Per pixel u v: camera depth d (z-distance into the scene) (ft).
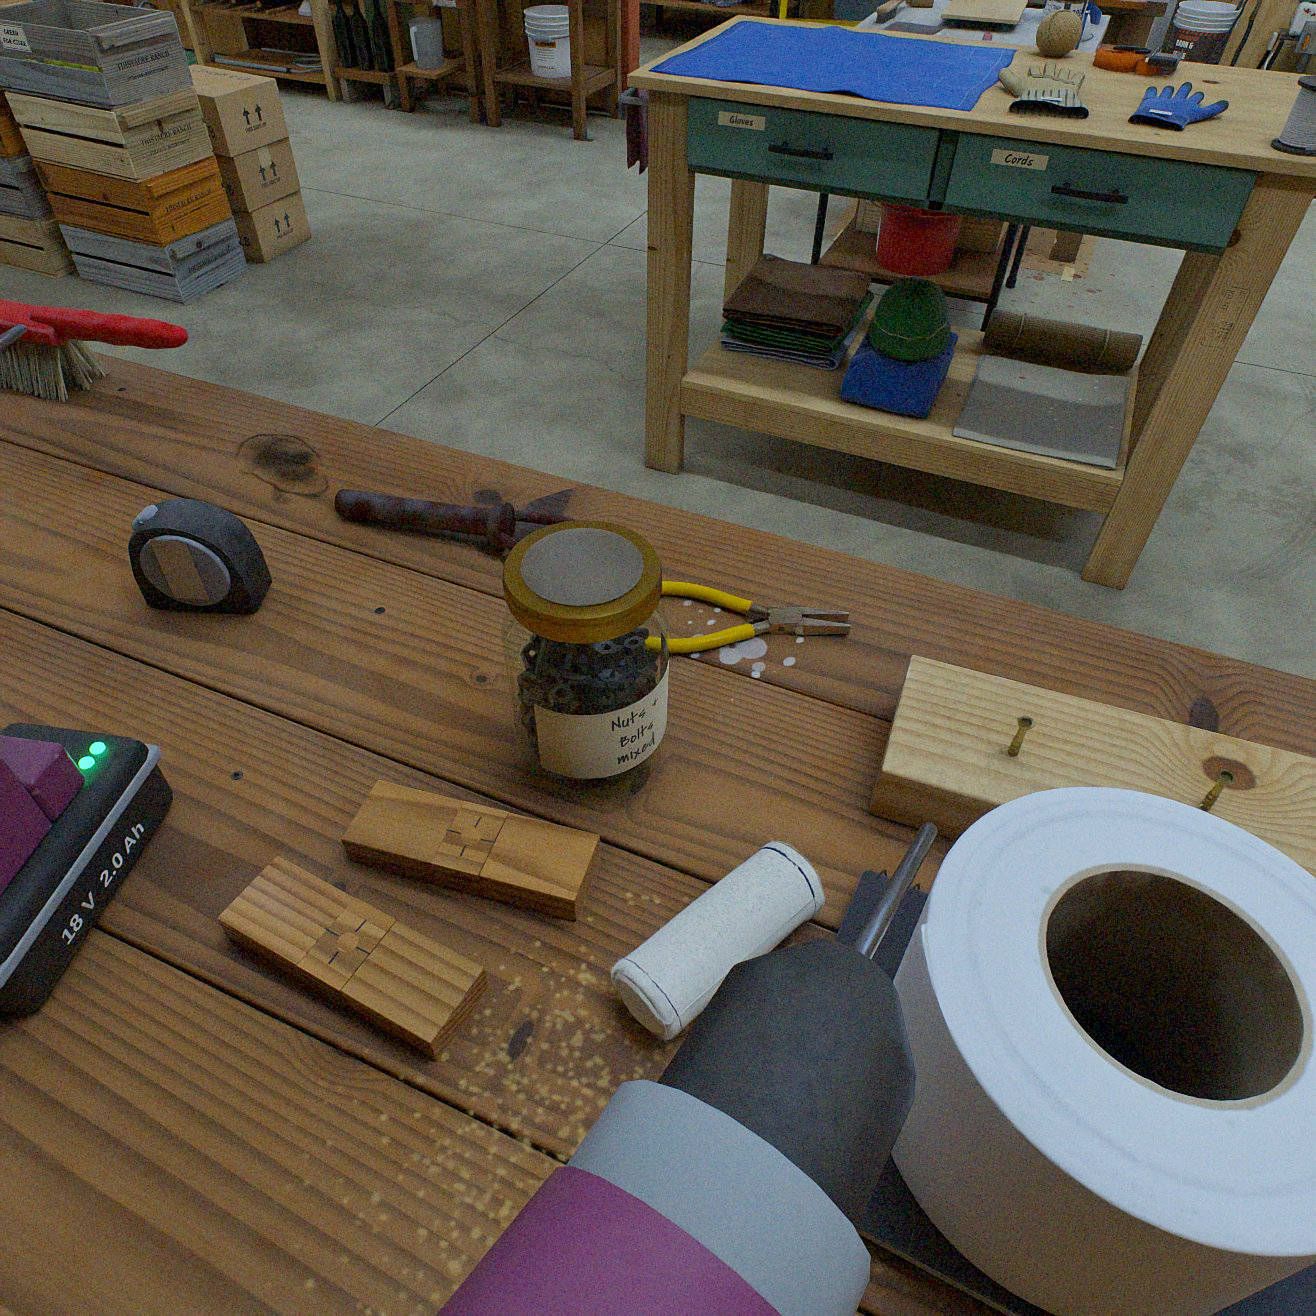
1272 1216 0.818
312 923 1.366
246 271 10.292
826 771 1.659
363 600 1.972
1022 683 1.649
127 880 1.484
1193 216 4.948
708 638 1.860
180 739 1.693
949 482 7.548
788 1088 0.511
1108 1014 1.267
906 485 7.510
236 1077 1.268
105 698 1.762
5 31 8.347
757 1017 0.544
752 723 1.738
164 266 9.433
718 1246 0.442
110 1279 1.101
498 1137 1.218
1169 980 1.154
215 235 9.703
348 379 8.628
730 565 2.072
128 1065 1.278
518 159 13.210
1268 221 4.883
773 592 2.008
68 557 2.061
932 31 7.701
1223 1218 0.817
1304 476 7.678
